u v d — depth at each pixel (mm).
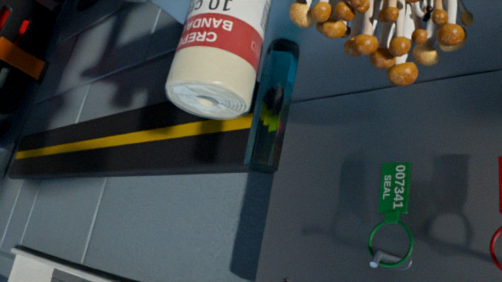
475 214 297
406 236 325
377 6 248
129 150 691
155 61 809
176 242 564
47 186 924
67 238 768
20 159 1048
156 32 861
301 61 381
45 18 932
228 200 532
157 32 858
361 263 340
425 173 335
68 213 803
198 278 512
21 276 897
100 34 1083
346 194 377
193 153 575
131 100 809
